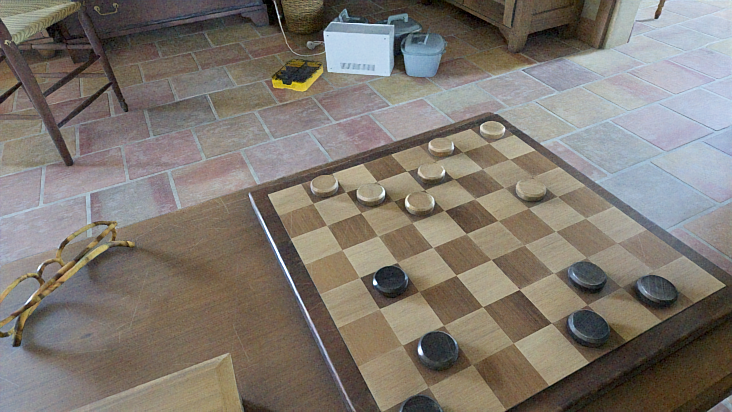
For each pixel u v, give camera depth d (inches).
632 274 15.64
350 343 14.02
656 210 54.49
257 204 19.16
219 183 61.39
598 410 13.04
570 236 17.07
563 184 19.34
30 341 15.43
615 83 78.25
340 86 81.19
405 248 16.90
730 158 61.52
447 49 91.40
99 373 14.45
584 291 15.14
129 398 11.51
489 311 14.71
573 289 15.25
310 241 17.35
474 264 16.21
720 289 15.13
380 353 13.73
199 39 99.83
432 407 12.13
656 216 53.73
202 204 20.42
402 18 90.38
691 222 52.77
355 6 112.39
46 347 15.23
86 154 67.81
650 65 82.73
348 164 21.05
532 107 73.33
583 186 19.19
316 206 18.84
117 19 91.54
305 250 17.01
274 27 103.71
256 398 13.65
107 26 91.48
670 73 80.16
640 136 66.12
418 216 18.17
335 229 17.79
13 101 81.07
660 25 96.31
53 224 56.45
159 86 83.54
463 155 21.16
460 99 76.16
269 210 18.85
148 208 58.07
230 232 19.01
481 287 15.44
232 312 15.99
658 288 14.77
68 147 69.34
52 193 61.03
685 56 84.94
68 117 64.87
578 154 63.50
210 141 69.21
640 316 14.39
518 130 22.67
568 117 70.65
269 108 76.14
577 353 13.51
